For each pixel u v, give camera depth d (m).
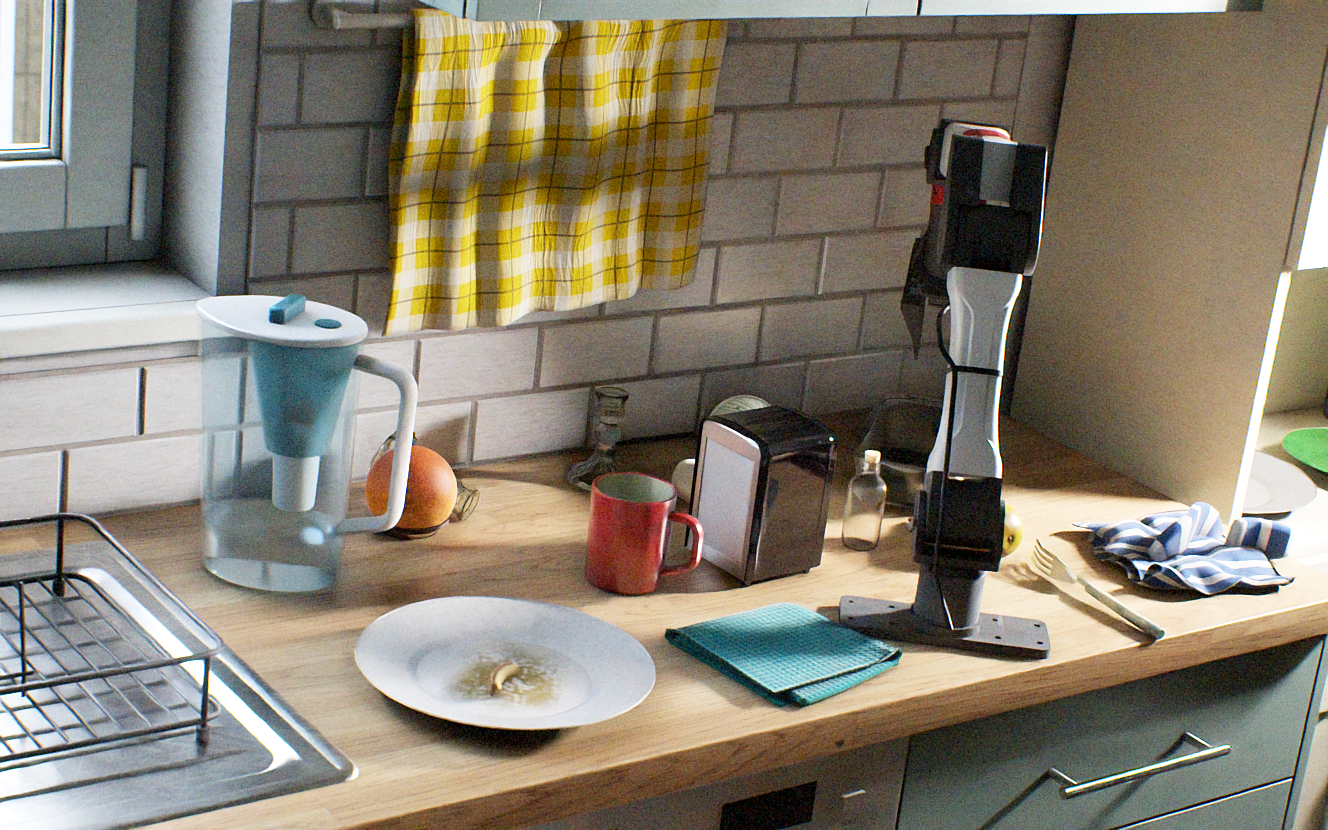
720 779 2.063
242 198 2.312
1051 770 2.351
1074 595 2.438
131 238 2.366
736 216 2.673
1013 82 2.853
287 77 2.291
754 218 2.689
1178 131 2.747
